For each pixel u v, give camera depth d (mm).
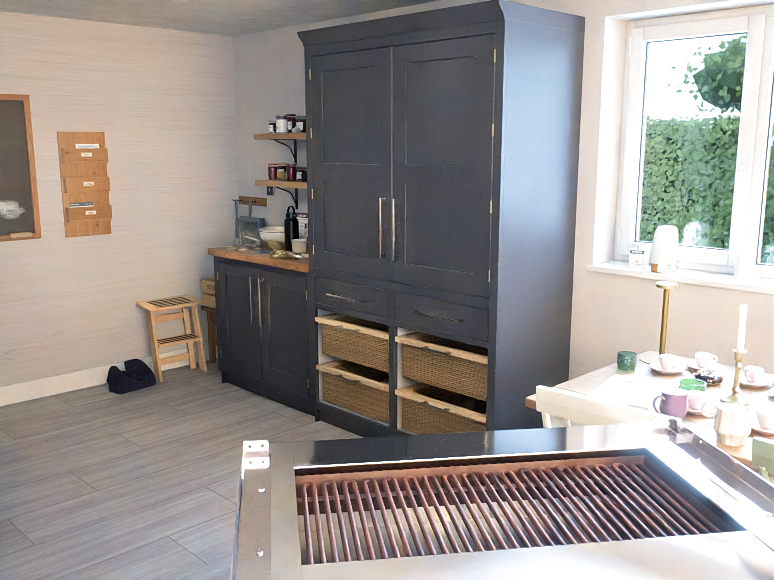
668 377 2757
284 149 5259
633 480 1595
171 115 5259
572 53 3507
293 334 4513
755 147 3268
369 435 4181
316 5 4271
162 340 5280
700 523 1394
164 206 5316
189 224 5469
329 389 4335
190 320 5582
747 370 2651
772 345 3149
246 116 5519
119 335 5216
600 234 3699
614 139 3669
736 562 1210
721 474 1523
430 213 3590
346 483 1566
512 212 3357
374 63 3704
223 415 4562
